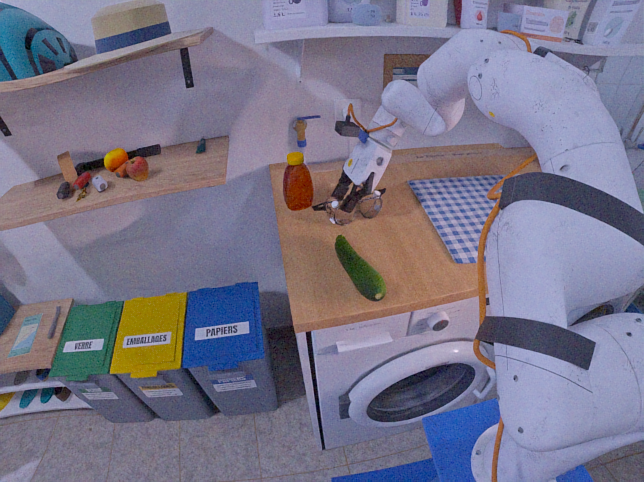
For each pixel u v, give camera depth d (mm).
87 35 737
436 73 458
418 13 724
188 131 999
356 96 1037
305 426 1325
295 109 1029
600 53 790
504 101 295
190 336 1138
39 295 1244
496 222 260
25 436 1205
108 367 1032
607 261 206
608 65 1067
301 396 1434
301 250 790
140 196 801
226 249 1305
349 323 662
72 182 846
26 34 572
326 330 722
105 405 1168
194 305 1247
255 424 1333
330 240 813
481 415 471
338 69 973
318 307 662
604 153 228
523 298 220
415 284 697
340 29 681
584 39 860
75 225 1093
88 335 1124
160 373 1061
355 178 778
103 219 1110
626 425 192
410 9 717
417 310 743
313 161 1152
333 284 707
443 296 671
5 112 795
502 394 244
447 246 773
